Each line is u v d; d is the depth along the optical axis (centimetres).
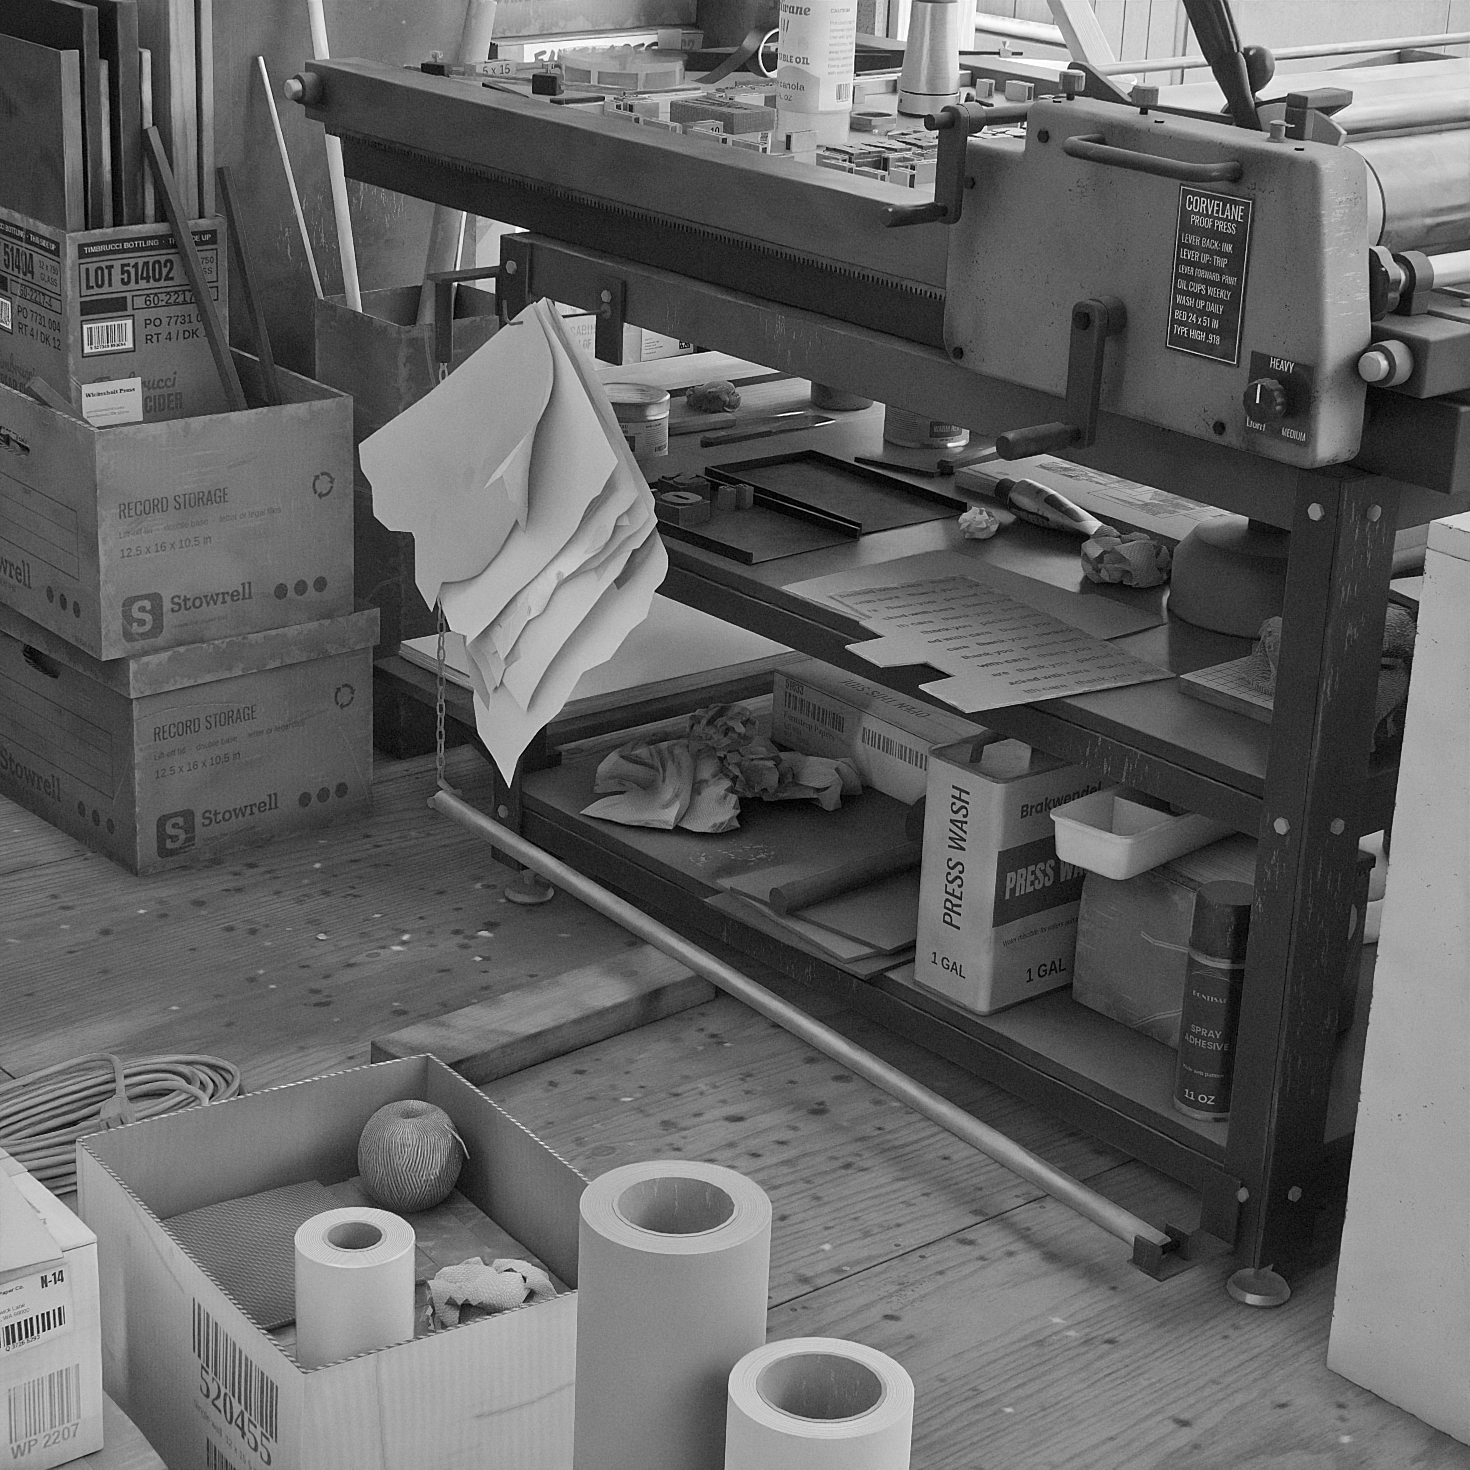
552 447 300.5
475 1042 300.1
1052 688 270.0
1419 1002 241.7
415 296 386.3
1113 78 438.5
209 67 339.7
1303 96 230.6
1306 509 242.4
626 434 342.8
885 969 294.7
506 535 304.8
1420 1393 249.6
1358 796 252.1
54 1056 302.0
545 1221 233.7
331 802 359.9
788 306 291.0
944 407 272.8
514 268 316.7
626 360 441.1
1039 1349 258.1
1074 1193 266.3
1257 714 265.2
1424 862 238.6
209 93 340.6
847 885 305.8
